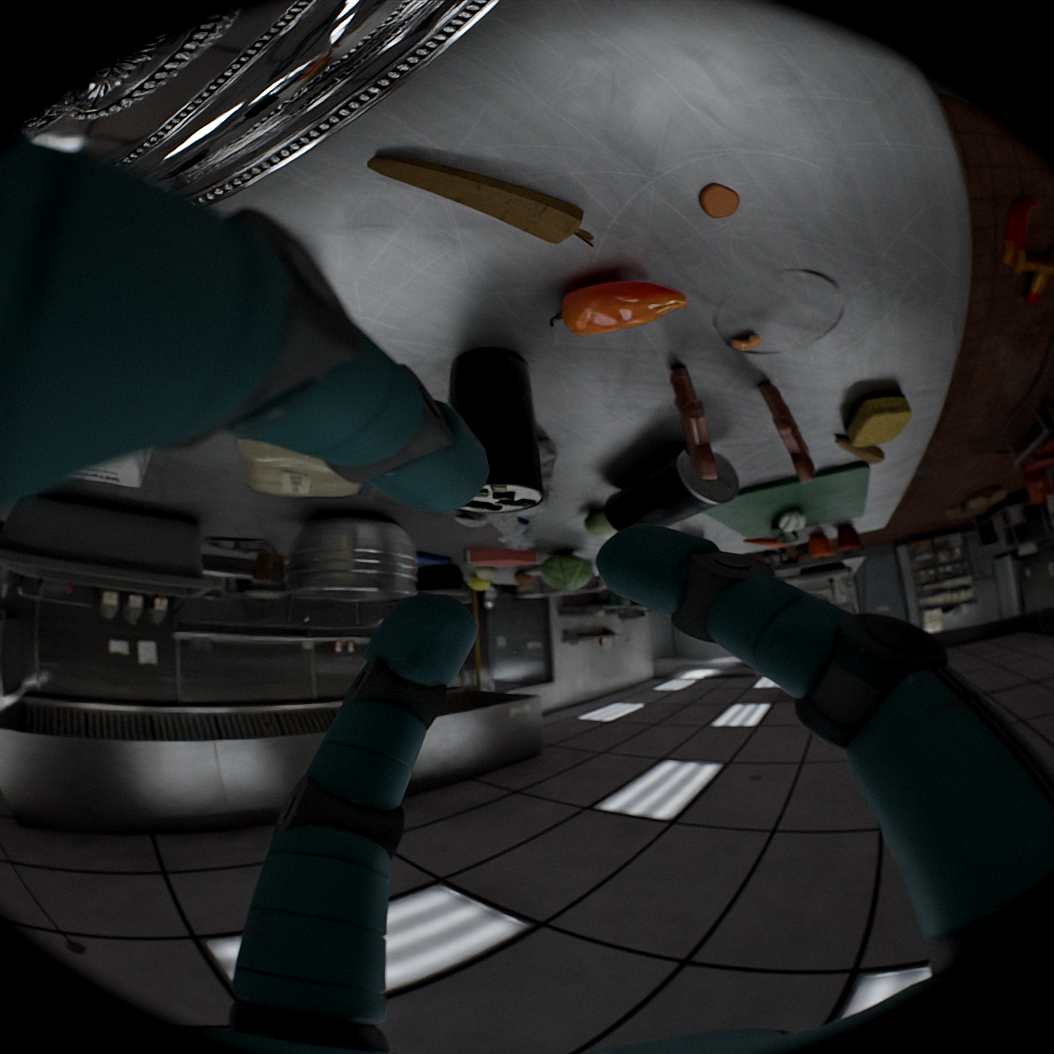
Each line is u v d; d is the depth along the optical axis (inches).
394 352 12.30
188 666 100.84
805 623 2.37
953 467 97.74
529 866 57.47
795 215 5.95
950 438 76.69
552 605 245.19
